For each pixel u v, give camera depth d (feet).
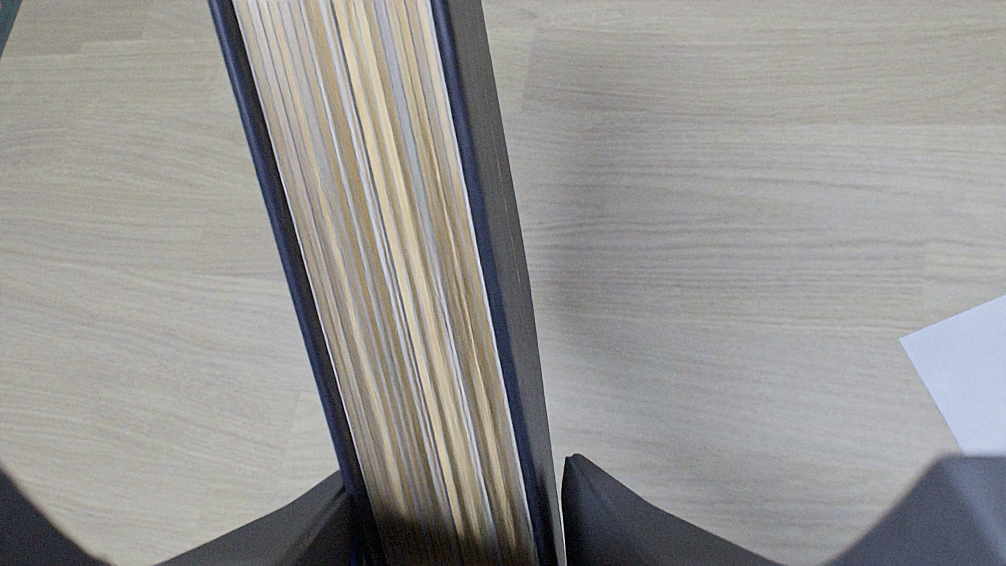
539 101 1.541
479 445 0.390
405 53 0.326
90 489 1.588
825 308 1.273
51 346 1.725
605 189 1.446
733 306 1.317
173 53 1.874
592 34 1.549
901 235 1.271
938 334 1.211
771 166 1.367
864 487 1.183
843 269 1.282
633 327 1.357
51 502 1.606
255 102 0.328
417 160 0.340
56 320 1.742
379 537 0.408
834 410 1.225
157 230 1.731
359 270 0.356
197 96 1.811
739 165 1.384
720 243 1.354
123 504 1.555
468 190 0.336
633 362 1.339
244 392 1.547
